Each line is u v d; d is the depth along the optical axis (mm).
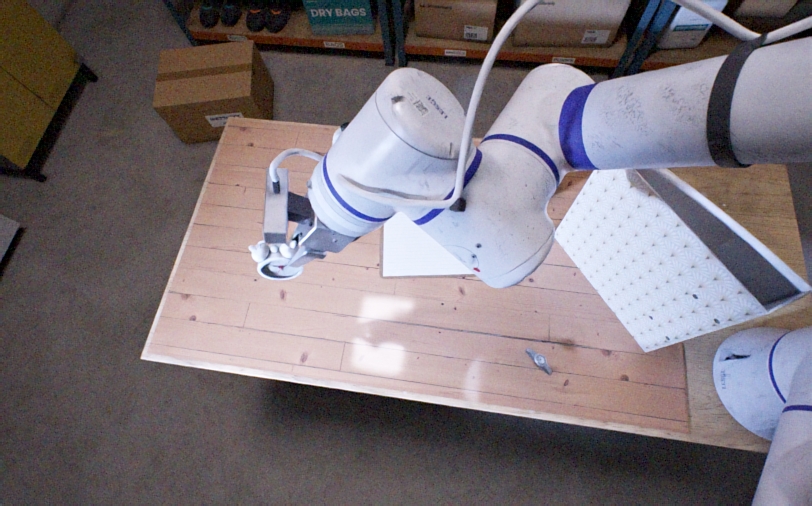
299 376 819
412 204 389
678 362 790
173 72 1842
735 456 1433
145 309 1732
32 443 1566
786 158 306
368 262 894
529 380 792
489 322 835
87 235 1870
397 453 1490
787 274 527
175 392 1606
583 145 407
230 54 1863
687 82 331
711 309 583
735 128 309
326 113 2044
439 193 392
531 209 426
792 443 548
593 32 1861
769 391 677
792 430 558
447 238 423
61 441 1563
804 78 274
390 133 361
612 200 656
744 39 323
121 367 1651
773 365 668
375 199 396
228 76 1818
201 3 2110
